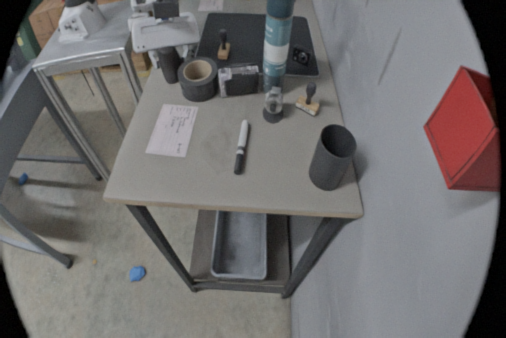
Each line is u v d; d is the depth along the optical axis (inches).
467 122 5.86
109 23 35.54
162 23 24.73
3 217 32.81
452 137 6.51
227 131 23.16
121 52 31.91
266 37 21.51
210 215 53.55
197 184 20.08
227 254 49.05
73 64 32.00
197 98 24.77
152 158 21.43
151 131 23.09
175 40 25.72
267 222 52.82
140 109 24.67
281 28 20.13
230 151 21.91
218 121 23.82
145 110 24.59
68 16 31.41
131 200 19.38
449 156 6.64
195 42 26.74
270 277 46.92
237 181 20.27
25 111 37.10
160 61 25.80
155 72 27.91
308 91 22.79
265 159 21.48
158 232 27.87
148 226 25.23
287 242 50.56
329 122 23.90
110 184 19.99
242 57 29.14
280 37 20.73
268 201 19.33
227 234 51.21
